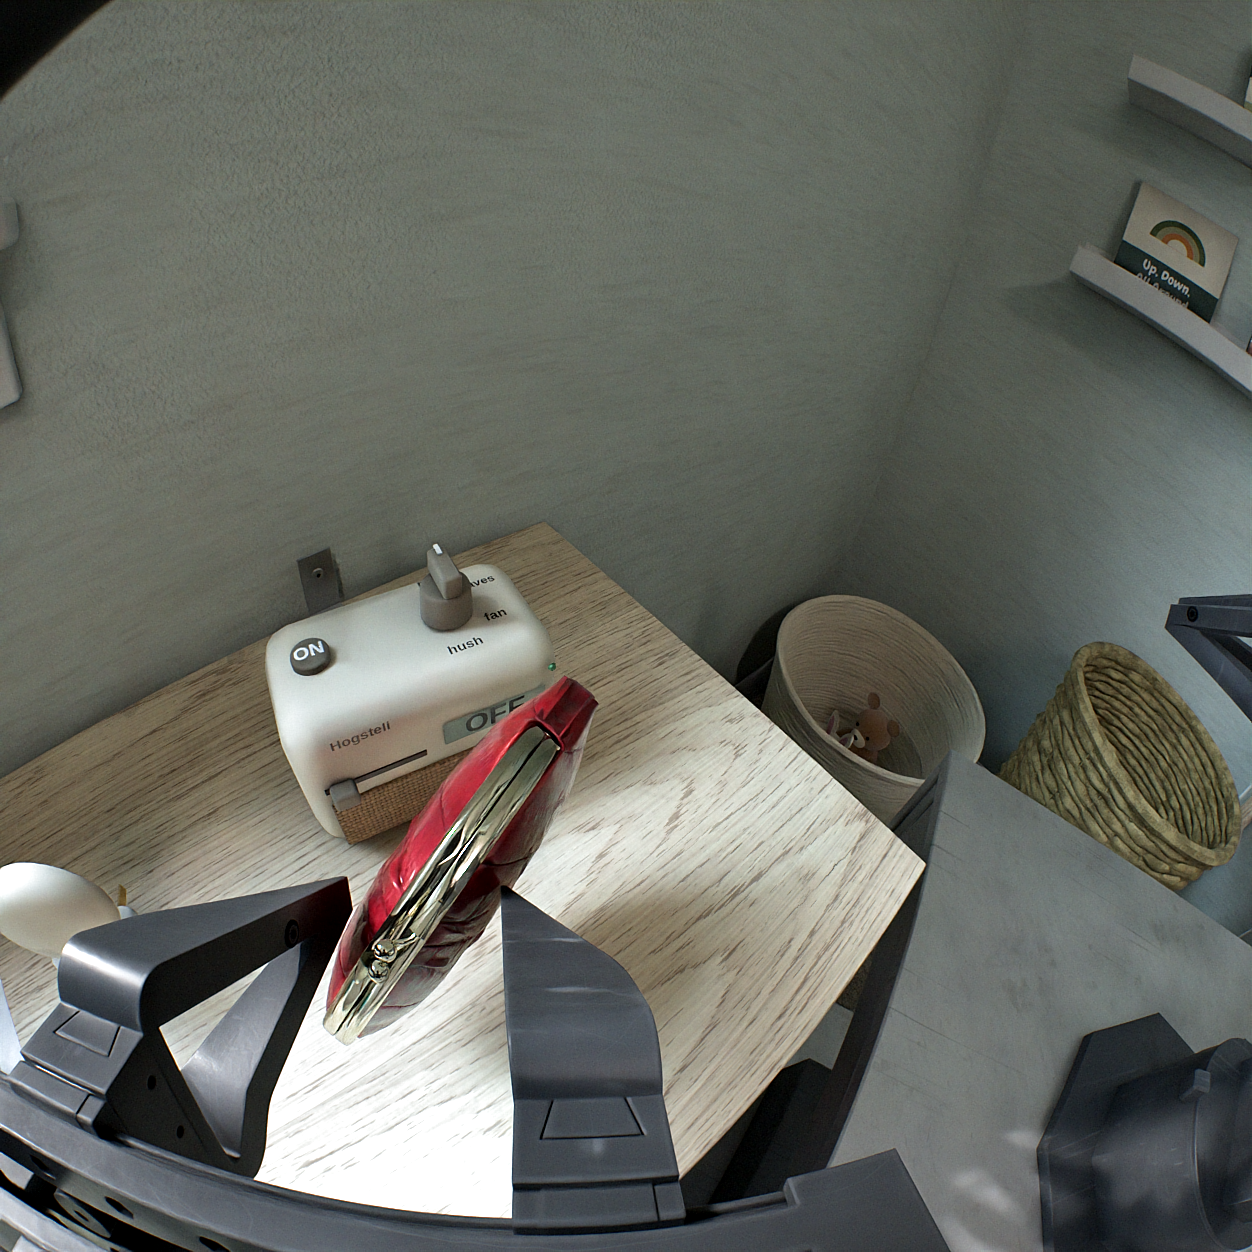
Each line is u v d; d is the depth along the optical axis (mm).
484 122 238
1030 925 296
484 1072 196
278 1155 150
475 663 235
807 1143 237
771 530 824
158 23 96
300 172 195
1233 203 343
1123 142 431
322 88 172
